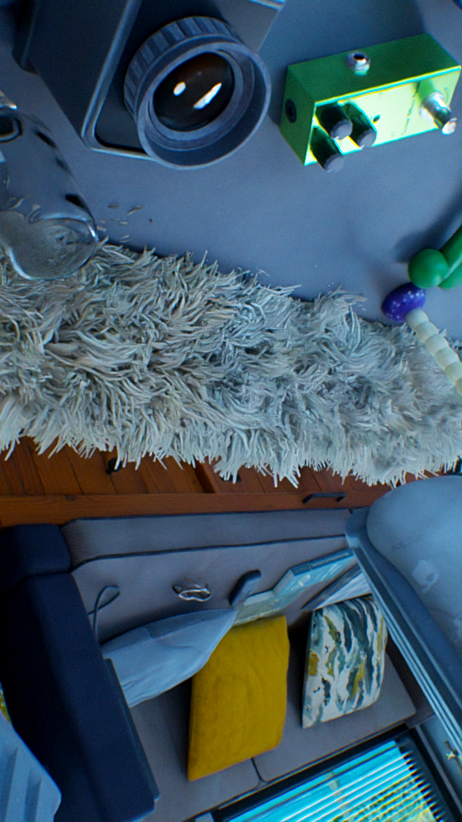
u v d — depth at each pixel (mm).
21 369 427
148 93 266
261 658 2135
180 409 529
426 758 2884
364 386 670
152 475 1747
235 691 2045
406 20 426
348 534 70
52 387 456
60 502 1458
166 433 561
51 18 305
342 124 398
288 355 596
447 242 614
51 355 442
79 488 1568
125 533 1455
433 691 58
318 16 398
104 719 1190
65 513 1448
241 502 1842
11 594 1301
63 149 397
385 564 63
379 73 415
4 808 66
